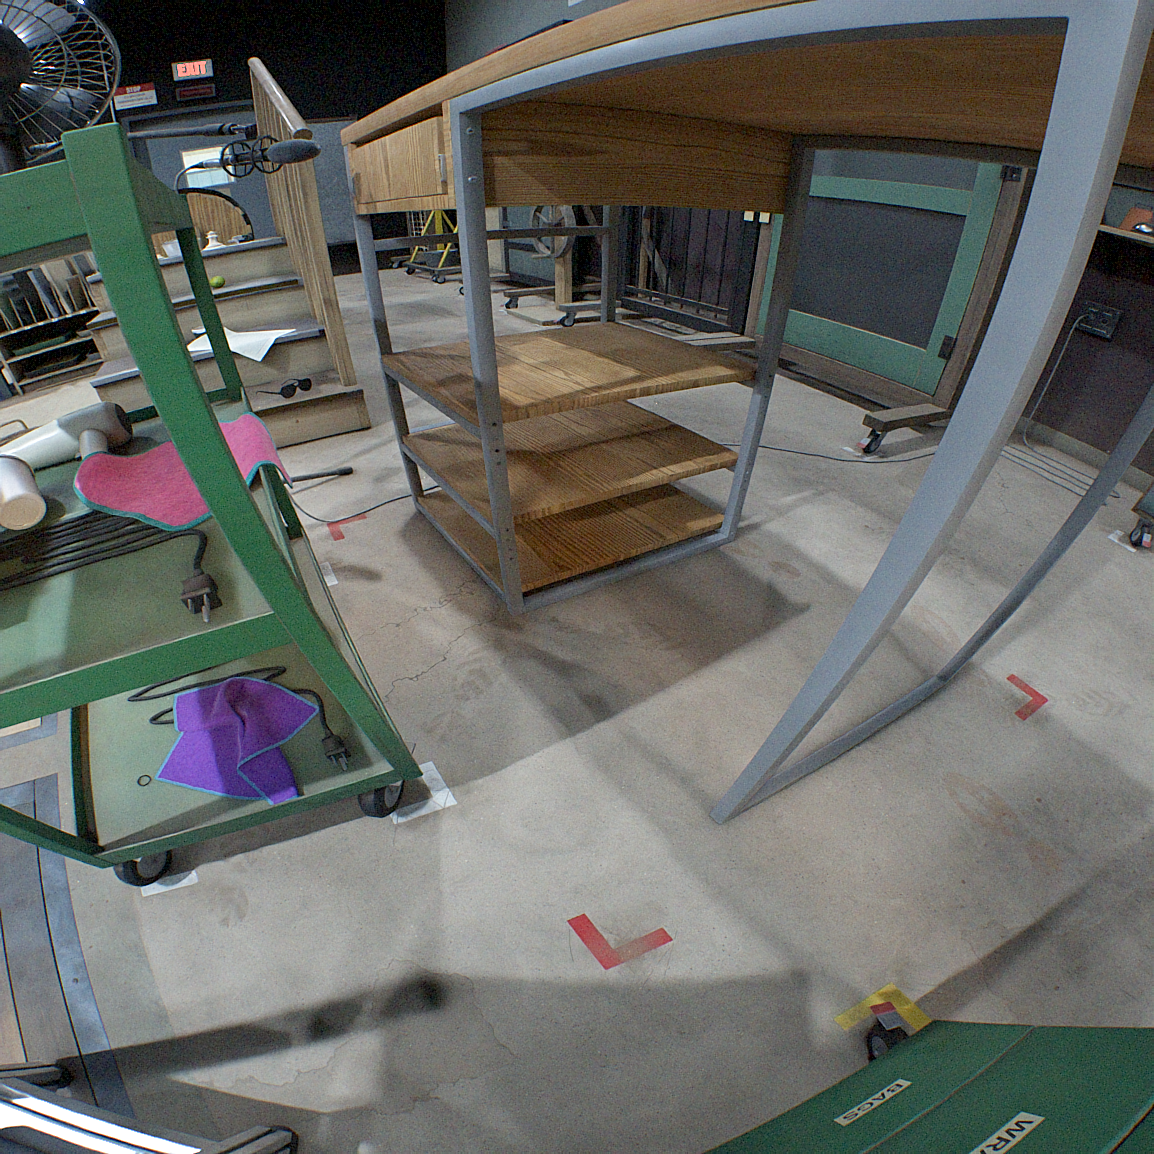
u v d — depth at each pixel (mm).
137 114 2814
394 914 599
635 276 2665
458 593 1100
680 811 735
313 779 637
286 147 581
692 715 873
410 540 1239
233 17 2447
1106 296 1321
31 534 503
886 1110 247
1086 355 1490
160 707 709
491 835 702
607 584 1122
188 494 559
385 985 516
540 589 1112
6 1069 276
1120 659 938
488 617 1048
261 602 427
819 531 1282
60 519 531
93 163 147
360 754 672
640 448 1095
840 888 627
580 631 1022
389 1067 424
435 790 757
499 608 1068
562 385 832
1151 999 408
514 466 1033
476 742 828
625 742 832
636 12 209
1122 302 1288
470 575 1144
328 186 4077
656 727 854
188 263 609
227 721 682
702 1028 479
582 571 1088
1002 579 1146
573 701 895
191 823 568
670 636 1013
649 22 210
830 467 1540
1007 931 543
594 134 500
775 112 447
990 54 169
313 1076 401
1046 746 789
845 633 370
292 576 373
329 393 1557
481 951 564
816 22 152
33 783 688
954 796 730
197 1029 427
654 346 1019
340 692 484
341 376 1572
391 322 2962
